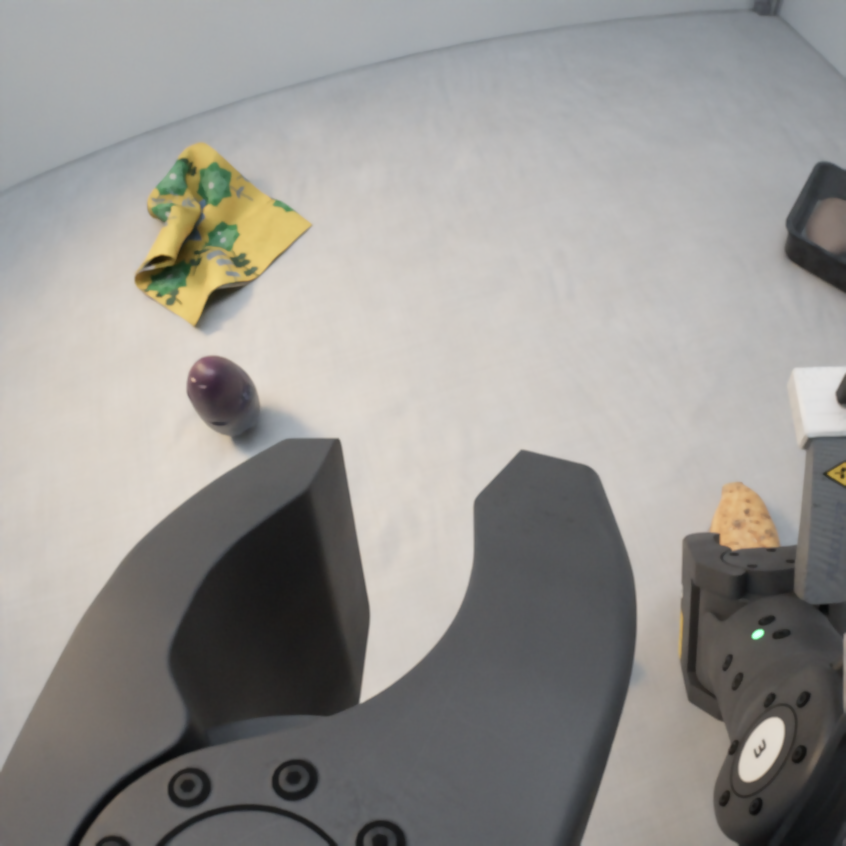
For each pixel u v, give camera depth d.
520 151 0.690
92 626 0.087
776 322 0.573
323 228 0.662
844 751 0.161
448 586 0.497
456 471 0.536
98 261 0.675
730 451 0.524
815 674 0.191
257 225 0.658
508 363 0.576
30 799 0.064
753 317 0.577
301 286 0.631
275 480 0.123
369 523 0.523
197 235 0.669
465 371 0.575
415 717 0.074
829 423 0.266
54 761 0.069
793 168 0.659
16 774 0.067
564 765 0.068
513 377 0.569
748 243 0.615
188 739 0.074
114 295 0.651
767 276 0.596
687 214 0.636
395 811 0.065
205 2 0.640
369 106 0.744
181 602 0.091
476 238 0.639
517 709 0.074
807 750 0.167
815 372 0.278
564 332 0.585
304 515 0.120
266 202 0.676
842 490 0.270
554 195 0.657
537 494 0.116
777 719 0.191
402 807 0.065
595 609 0.088
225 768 0.069
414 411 0.563
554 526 0.107
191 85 0.731
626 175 0.664
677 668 0.455
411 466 0.541
